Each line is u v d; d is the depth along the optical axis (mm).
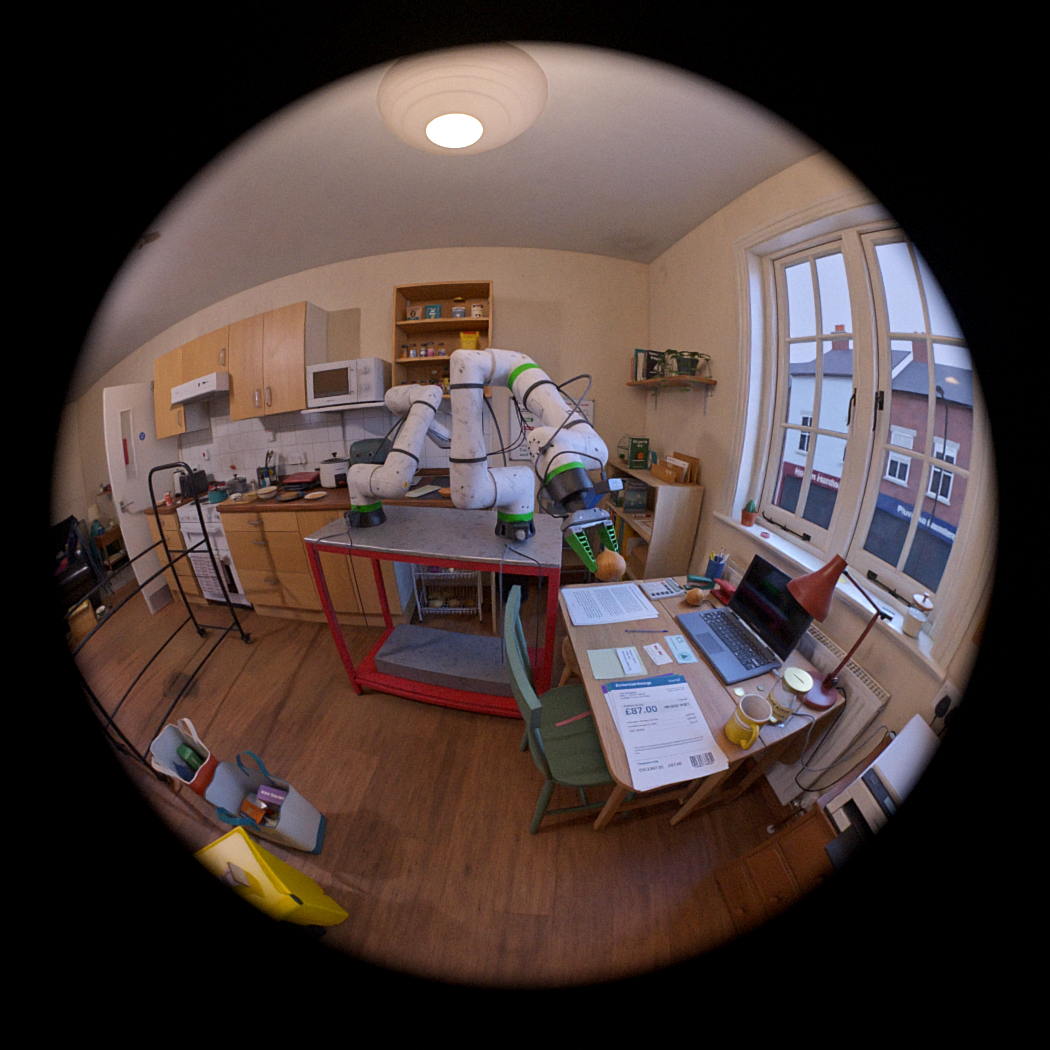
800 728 482
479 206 1202
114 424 1022
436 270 1721
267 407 1616
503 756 1151
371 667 1424
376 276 1683
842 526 778
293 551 1674
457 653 1457
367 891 486
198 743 601
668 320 1701
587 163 820
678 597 1088
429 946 318
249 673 1340
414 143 356
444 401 2033
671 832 748
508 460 2216
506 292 1822
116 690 664
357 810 808
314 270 1587
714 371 1350
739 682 671
